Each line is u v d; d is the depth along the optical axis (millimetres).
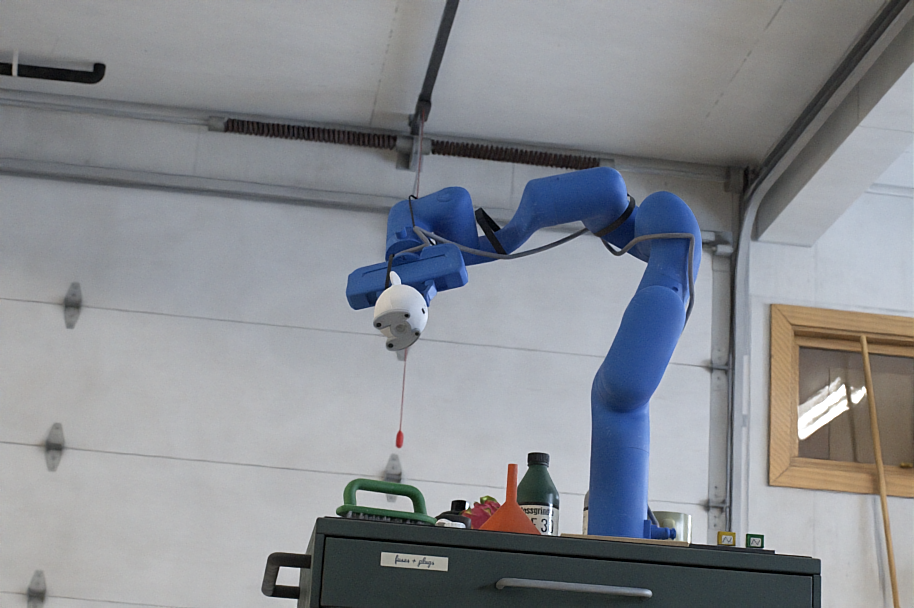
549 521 3126
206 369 6706
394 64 6556
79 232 6793
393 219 3120
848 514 6933
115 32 6433
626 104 6766
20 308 6677
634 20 6109
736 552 2810
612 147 7165
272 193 6893
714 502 6816
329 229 6929
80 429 6577
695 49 6289
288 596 3107
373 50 6455
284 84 6779
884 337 7162
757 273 7172
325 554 2719
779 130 6904
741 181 7128
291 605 6495
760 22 6063
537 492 3134
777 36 6153
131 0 6185
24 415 6564
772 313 7111
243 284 6820
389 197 6998
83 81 6666
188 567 6485
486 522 2887
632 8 6026
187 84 6829
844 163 6391
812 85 6505
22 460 6515
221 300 6790
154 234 6830
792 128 6534
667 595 2770
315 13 6202
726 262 7105
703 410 6919
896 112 5952
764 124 6860
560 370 6889
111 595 6419
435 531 2755
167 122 7024
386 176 7081
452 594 2727
